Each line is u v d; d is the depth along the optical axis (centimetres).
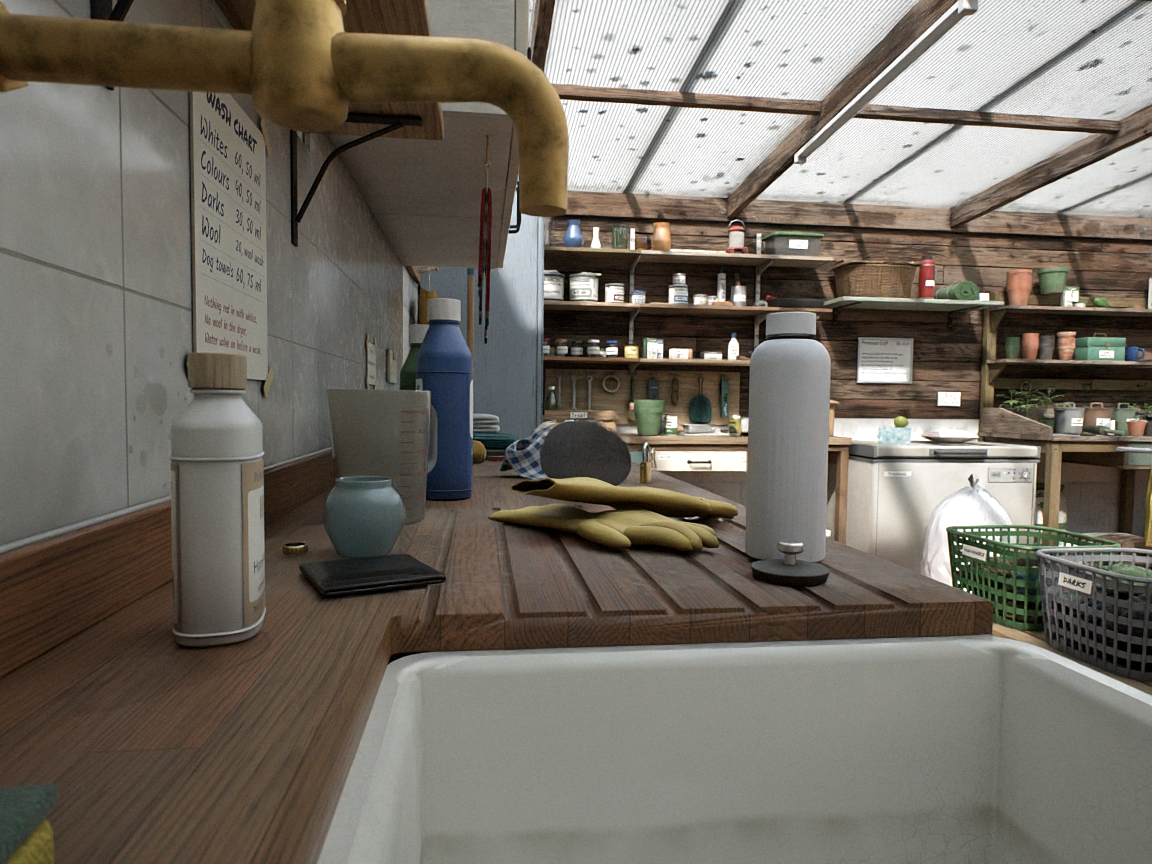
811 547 64.1
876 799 50.3
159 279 56.0
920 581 58.6
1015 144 355.5
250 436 41.9
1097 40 265.5
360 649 41.1
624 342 429.5
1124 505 469.9
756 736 49.1
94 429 46.6
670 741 48.3
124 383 50.5
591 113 324.2
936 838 51.0
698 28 258.8
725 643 50.6
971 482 333.1
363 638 43.0
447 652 48.1
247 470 41.6
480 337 299.6
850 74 286.7
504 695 46.8
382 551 67.9
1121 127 327.7
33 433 40.3
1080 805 44.2
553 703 47.2
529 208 29.1
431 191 147.9
